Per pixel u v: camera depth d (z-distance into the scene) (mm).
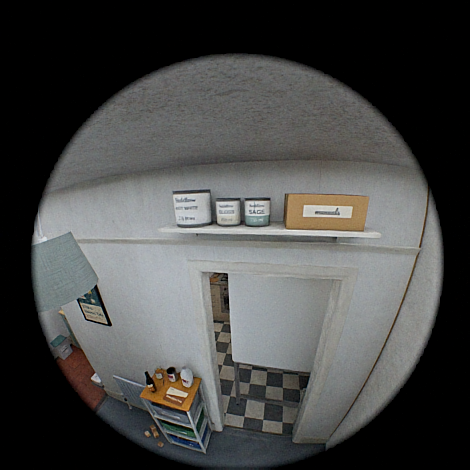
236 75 165
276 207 859
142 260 1134
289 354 1577
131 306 1317
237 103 238
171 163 751
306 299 1339
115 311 1384
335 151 550
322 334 1182
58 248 413
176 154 576
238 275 1402
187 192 727
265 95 213
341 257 883
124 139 354
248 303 1476
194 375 1482
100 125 249
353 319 995
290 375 2467
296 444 1629
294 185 807
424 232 730
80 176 766
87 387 2164
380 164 696
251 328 1566
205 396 1583
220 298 3323
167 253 1076
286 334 1502
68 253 441
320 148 521
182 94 201
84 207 1078
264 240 930
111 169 727
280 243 899
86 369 2461
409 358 746
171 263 1097
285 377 2443
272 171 803
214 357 1431
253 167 813
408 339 791
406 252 796
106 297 1346
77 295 449
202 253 1029
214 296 3364
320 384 1220
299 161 765
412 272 822
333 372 1176
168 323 1299
